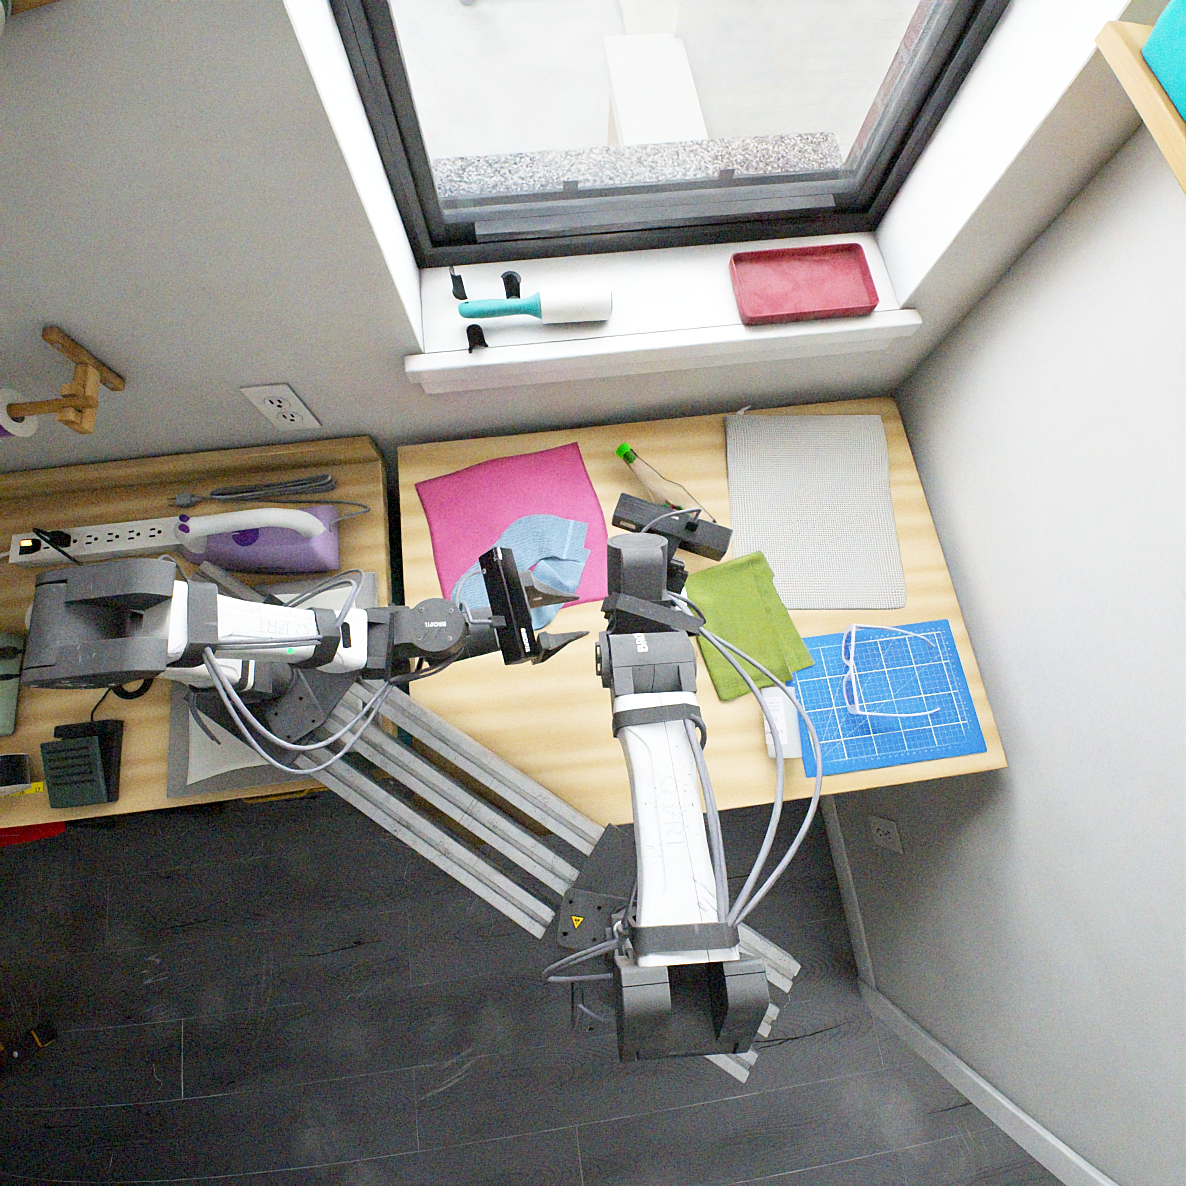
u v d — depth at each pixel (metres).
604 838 0.764
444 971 1.451
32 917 1.451
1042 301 0.728
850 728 0.856
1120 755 0.696
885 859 1.287
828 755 0.845
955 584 0.953
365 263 0.628
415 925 1.477
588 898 0.735
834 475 0.966
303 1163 1.332
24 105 0.429
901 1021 1.269
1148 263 0.593
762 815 1.575
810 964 1.481
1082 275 0.670
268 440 0.937
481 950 1.467
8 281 0.583
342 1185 1.323
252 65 0.435
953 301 0.824
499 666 0.867
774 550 0.931
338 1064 1.390
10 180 0.484
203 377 0.770
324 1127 1.354
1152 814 0.662
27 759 0.841
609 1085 1.396
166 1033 1.394
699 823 0.376
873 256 0.847
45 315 0.633
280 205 0.550
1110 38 0.419
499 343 0.787
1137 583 0.651
